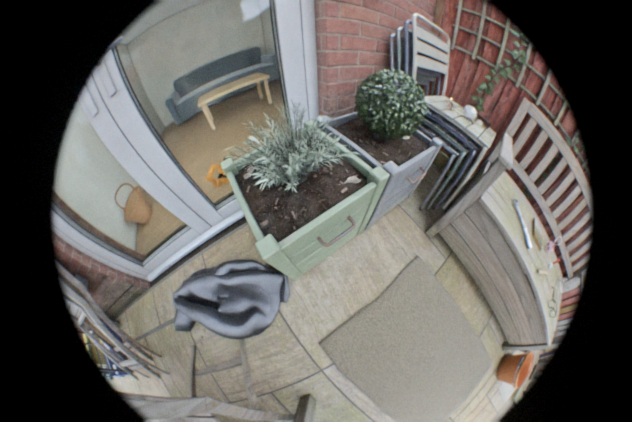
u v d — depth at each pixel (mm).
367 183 472
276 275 685
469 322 540
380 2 234
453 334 524
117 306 422
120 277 419
